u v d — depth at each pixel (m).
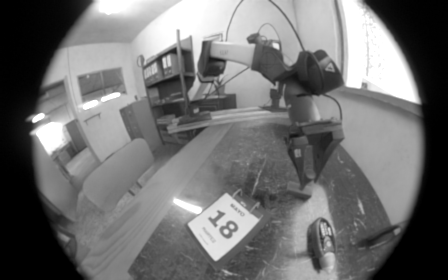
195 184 0.237
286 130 0.467
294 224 0.133
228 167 0.284
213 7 0.634
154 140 1.783
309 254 0.078
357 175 0.169
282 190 0.203
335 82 0.089
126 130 1.752
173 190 0.221
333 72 0.081
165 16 0.742
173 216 0.163
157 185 0.231
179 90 1.494
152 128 1.701
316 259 0.065
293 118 0.147
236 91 1.277
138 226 0.128
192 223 0.135
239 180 0.242
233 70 1.132
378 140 0.118
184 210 0.177
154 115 1.619
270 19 0.610
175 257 0.094
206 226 0.130
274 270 0.074
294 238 0.111
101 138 1.182
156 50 1.163
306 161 0.270
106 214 0.557
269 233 0.130
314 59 0.088
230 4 0.577
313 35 0.368
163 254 0.094
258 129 0.490
